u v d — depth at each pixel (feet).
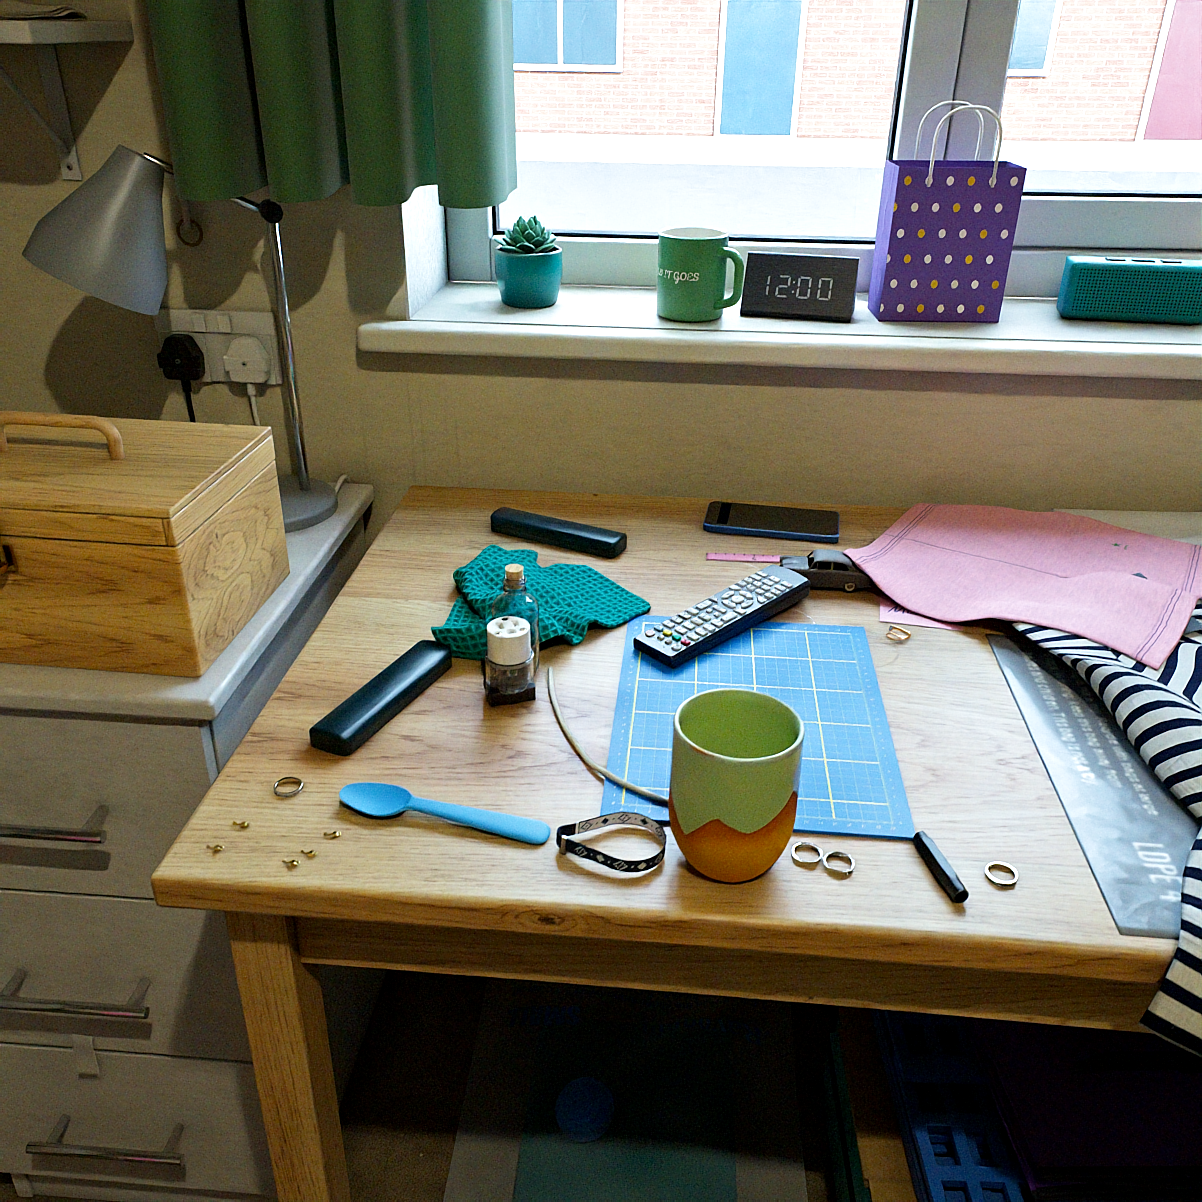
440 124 3.356
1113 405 4.123
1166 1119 3.446
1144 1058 3.562
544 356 4.093
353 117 3.369
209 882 2.362
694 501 4.257
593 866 2.408
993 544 3.901
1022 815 2.583
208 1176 4.066
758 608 3.325
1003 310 4.440
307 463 4.204
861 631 3.335
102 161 4.058
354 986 4.794
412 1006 5.156
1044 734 2.877
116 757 3.196
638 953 2.526
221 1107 3.880
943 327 4.185
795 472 4.359
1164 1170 3.294
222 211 4.099
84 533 2.961
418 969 2.615
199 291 4.247
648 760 2.739
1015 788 2.674
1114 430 4.166
